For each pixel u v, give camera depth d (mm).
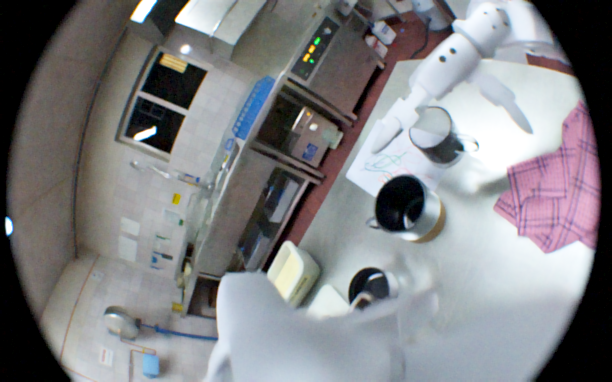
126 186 1975
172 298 2343
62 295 1075
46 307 756
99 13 651
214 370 51
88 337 999
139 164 1867
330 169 2198
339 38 1608
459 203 277
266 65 2034
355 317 98
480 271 214
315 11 1803
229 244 2063
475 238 237
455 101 321
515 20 72
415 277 299
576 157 97
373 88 2024
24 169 531
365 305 256
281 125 2472
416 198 339
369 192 452
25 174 554
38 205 796
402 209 349
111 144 1728
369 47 1797
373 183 450
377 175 448
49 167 905
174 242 2478
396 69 492
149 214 2215
